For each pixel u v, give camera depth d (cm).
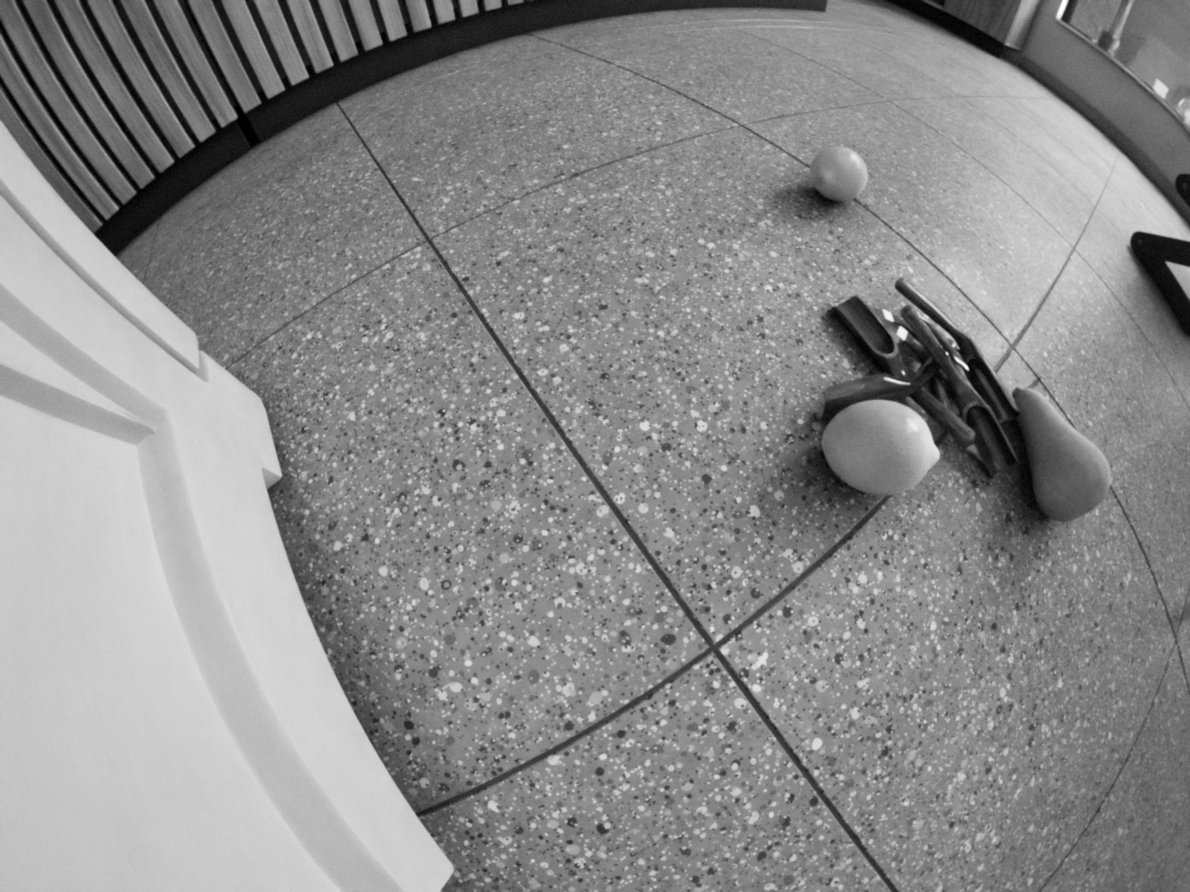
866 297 31.8
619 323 31.2
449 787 19.4
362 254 36.6
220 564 15.5
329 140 49.7
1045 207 40.8
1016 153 48.4
